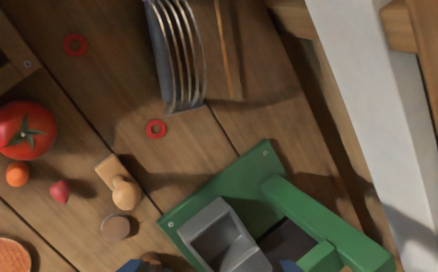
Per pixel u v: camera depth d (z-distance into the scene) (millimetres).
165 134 502
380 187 555
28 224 466
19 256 463
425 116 418
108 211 502
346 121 616
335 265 432
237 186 561
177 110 433
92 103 451
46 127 392
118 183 457
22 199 451
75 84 436
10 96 411
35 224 466
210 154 540
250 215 589
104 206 498
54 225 477
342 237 433
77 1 410
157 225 540
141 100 475
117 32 438
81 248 502
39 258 482
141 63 461
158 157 508
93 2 417
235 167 549
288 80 556
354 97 463
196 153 530
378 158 507
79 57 429
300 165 615
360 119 484
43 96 426
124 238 524
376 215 750
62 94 434
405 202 518
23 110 380
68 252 496
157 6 425
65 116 443
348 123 614
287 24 499
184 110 434
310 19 447
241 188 565
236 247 575
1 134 374
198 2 466
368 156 528
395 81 382
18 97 415
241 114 541
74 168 466
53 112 436
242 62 516
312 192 645
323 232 451
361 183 716
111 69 448
